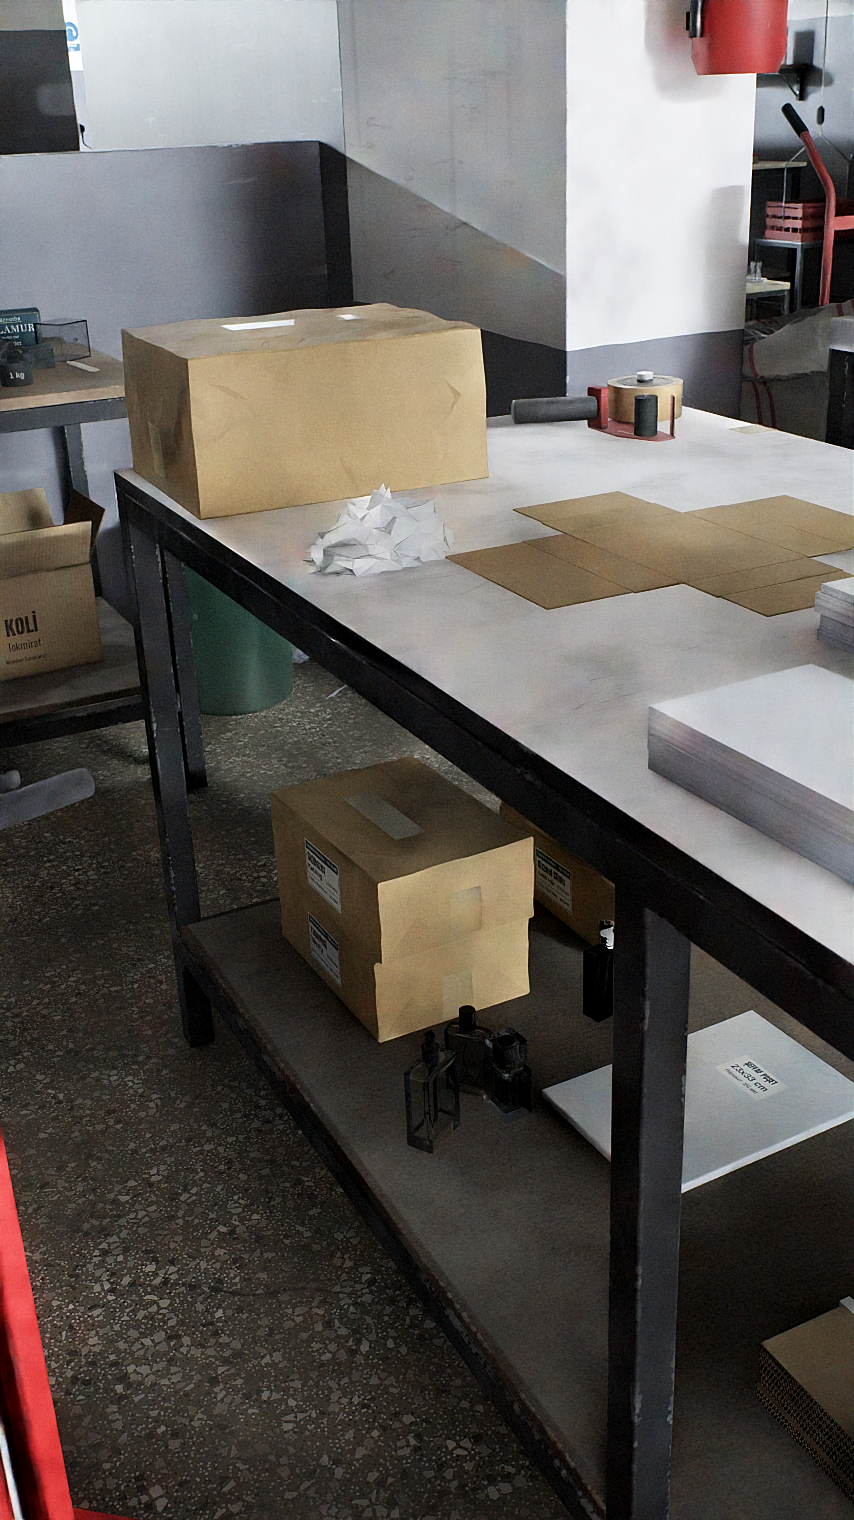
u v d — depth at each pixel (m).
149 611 2.056
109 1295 1.862
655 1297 1.159
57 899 2.798
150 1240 1.949
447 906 1.913
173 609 3.056
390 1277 1.873
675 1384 1.423
